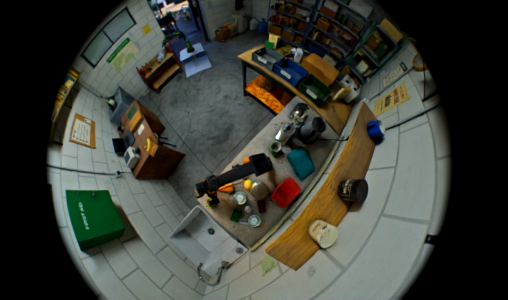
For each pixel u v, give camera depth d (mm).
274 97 1729
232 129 1881
